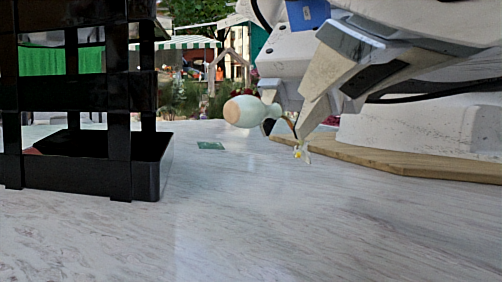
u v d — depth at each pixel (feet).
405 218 1.201
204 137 2.828
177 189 1.524
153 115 2.158
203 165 1.925
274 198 1.350
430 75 1.089
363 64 0.573
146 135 2.164
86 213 1.281
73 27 1.453
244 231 1.074
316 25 0.852
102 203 1.380
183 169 1.855
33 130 3.569
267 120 0.809
